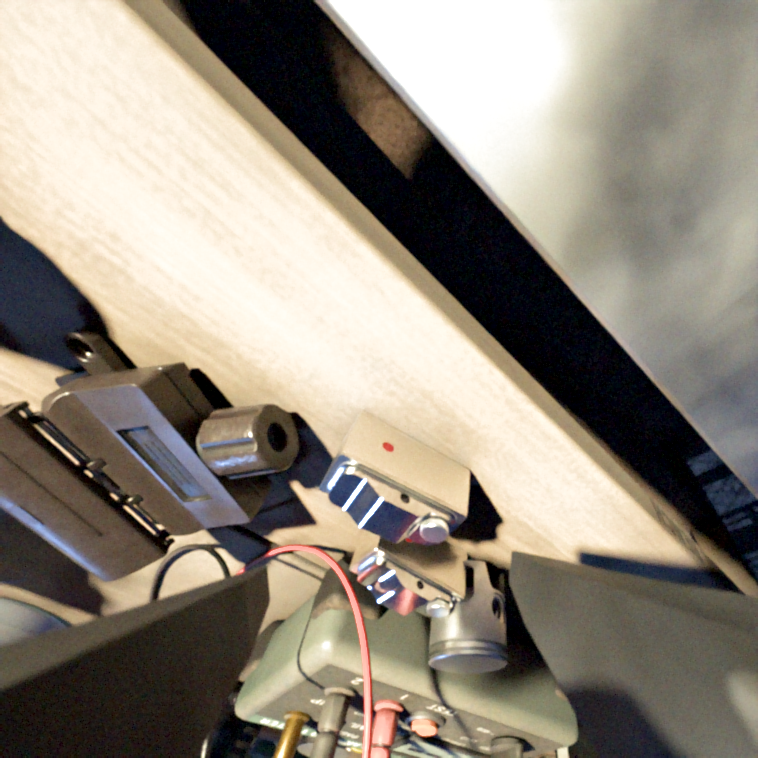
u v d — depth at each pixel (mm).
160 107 103
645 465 656
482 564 209
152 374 132
